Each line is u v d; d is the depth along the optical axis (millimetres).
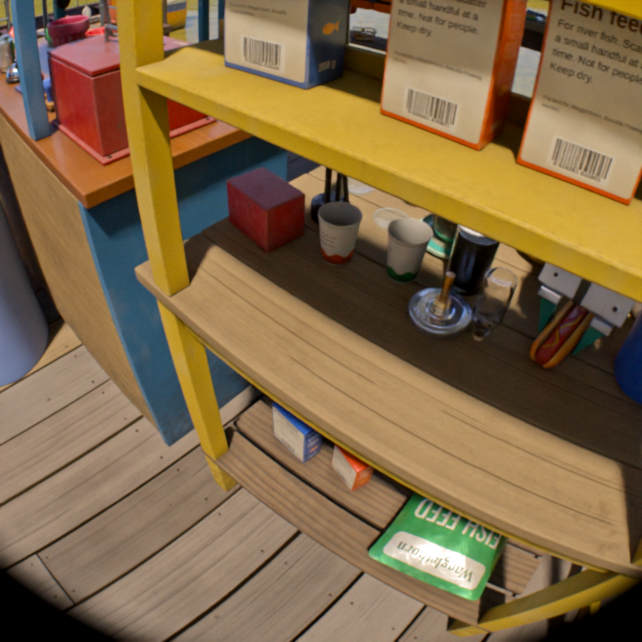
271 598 692
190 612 622
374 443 397
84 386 1176
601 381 449
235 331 519
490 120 290
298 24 353
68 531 741
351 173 286
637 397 407
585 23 223
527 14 2470
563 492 327
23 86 728
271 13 365
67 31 1169
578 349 478
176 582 691
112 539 758
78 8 6986
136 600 617
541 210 235
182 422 1063
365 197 799
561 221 226
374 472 854
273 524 883
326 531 715
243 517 892
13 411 1019
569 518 298
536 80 255
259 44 385
